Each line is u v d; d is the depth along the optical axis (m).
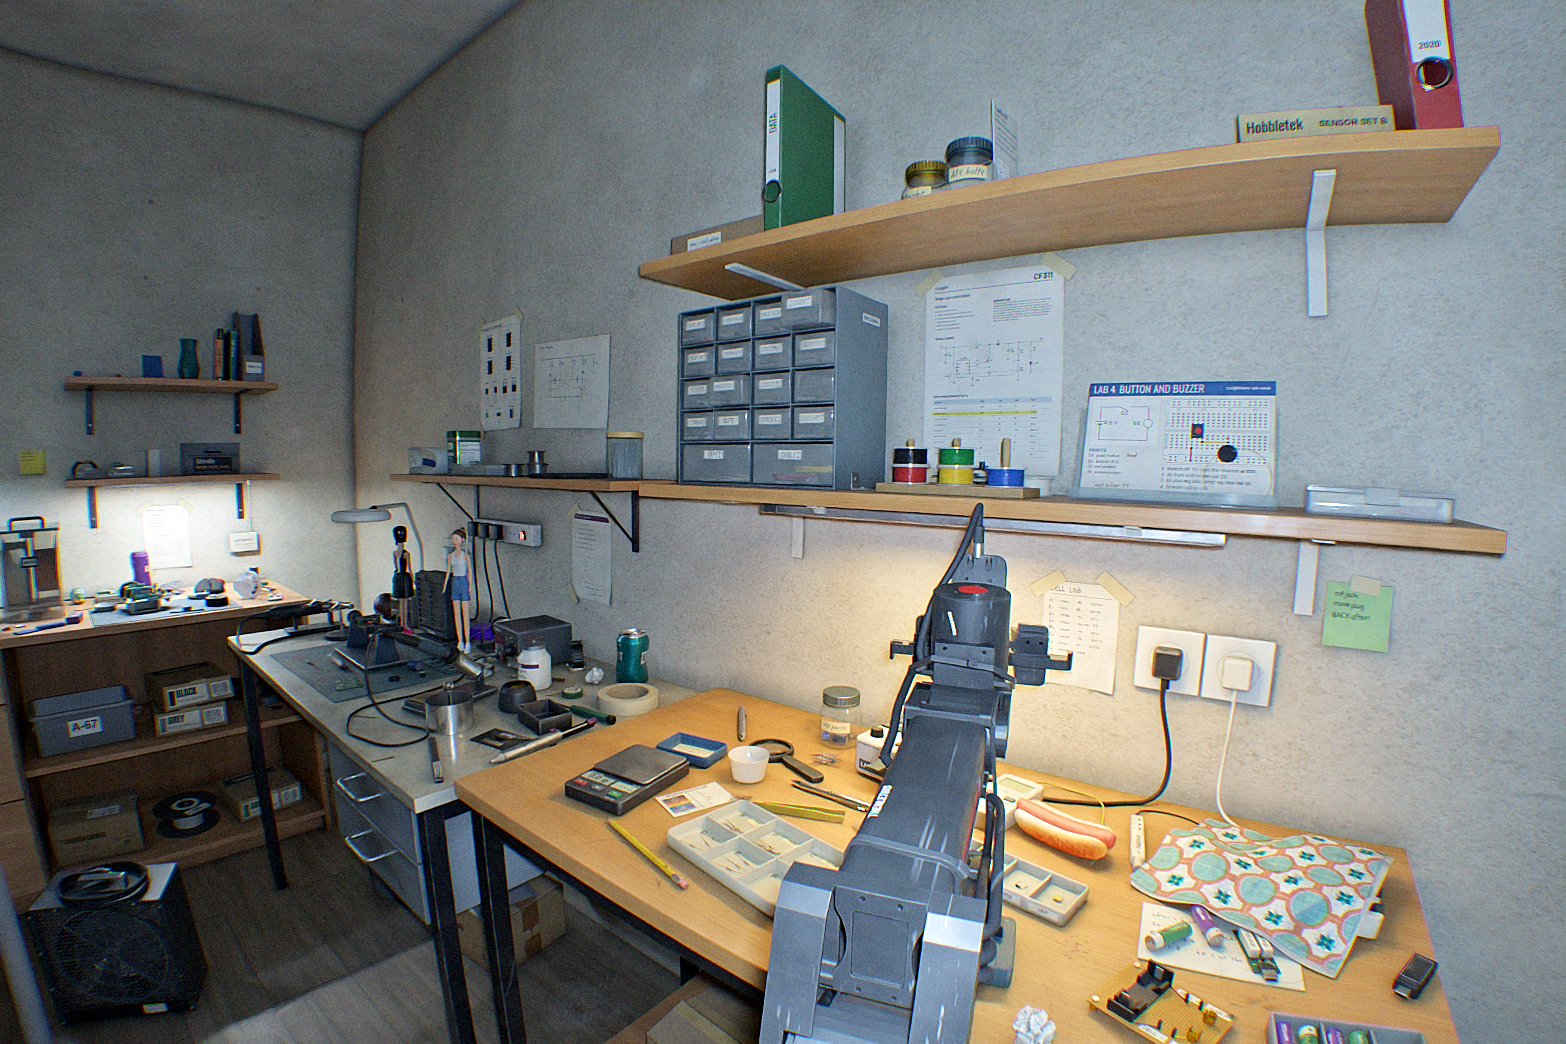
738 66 1.205
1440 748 0.642
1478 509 0.611
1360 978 0.466
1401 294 0.644
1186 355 0.804
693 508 1.354
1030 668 0.626
